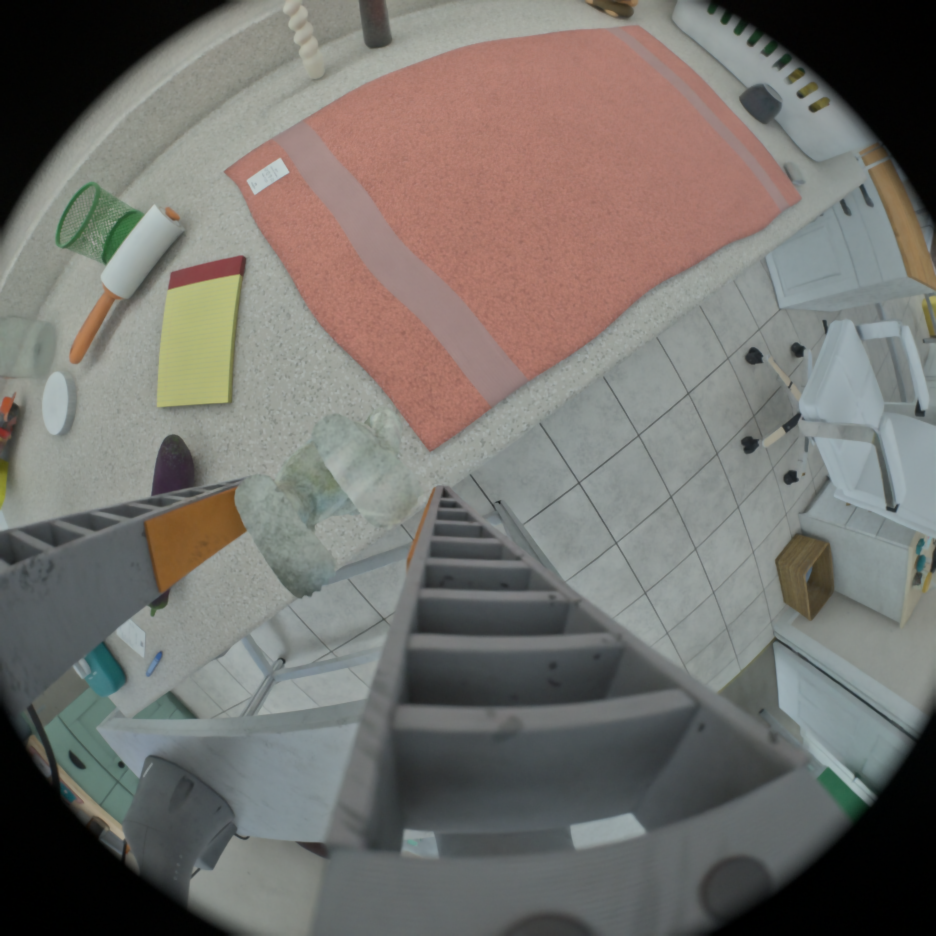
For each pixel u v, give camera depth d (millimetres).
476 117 265
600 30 239
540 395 314
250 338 288
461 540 63
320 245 276
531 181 281
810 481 1376
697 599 1391
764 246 307
